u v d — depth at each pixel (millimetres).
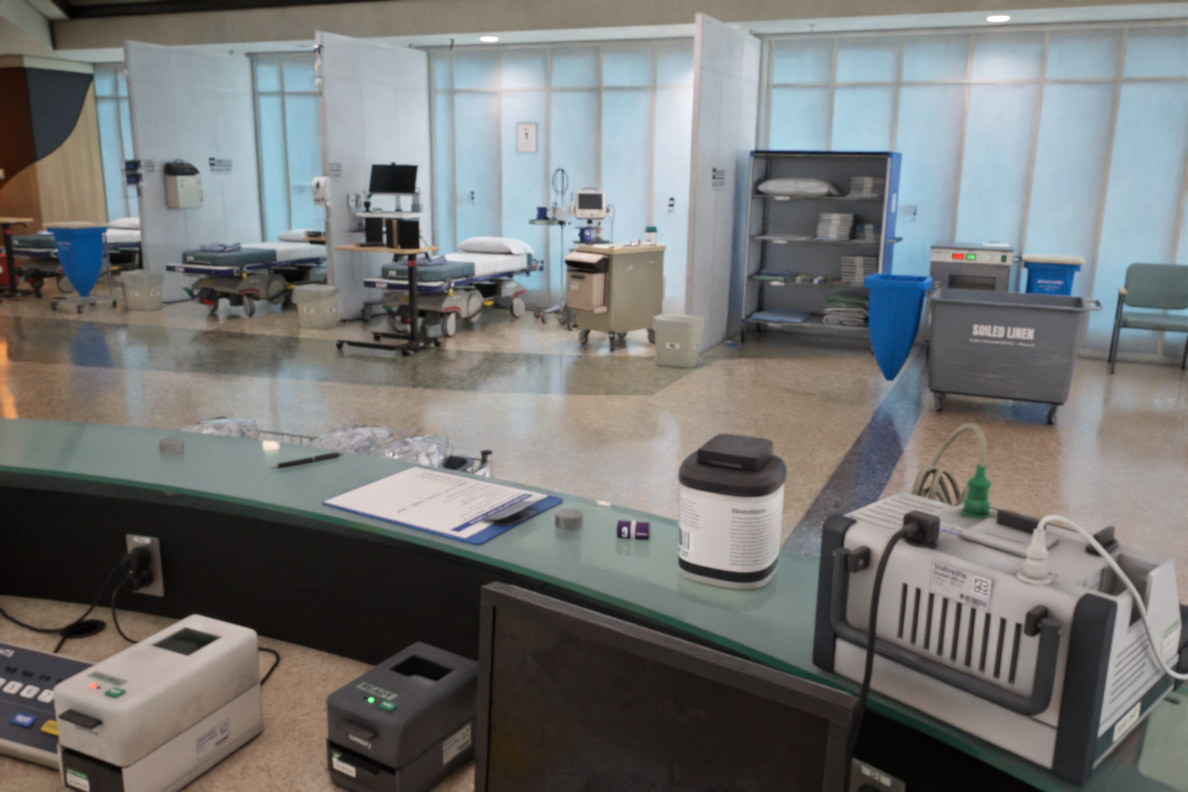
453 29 9472
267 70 11484
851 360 8272
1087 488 5033
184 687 1295
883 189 8574
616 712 1010
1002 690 866
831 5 8025
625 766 1012
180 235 10877
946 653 924
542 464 5274
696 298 8189
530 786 1090
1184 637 1002
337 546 1627
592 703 1027
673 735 973
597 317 8516
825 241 8565
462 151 10648
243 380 7138
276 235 11943
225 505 1747
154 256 10586
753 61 8961
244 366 7617
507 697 1094
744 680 917
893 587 957
